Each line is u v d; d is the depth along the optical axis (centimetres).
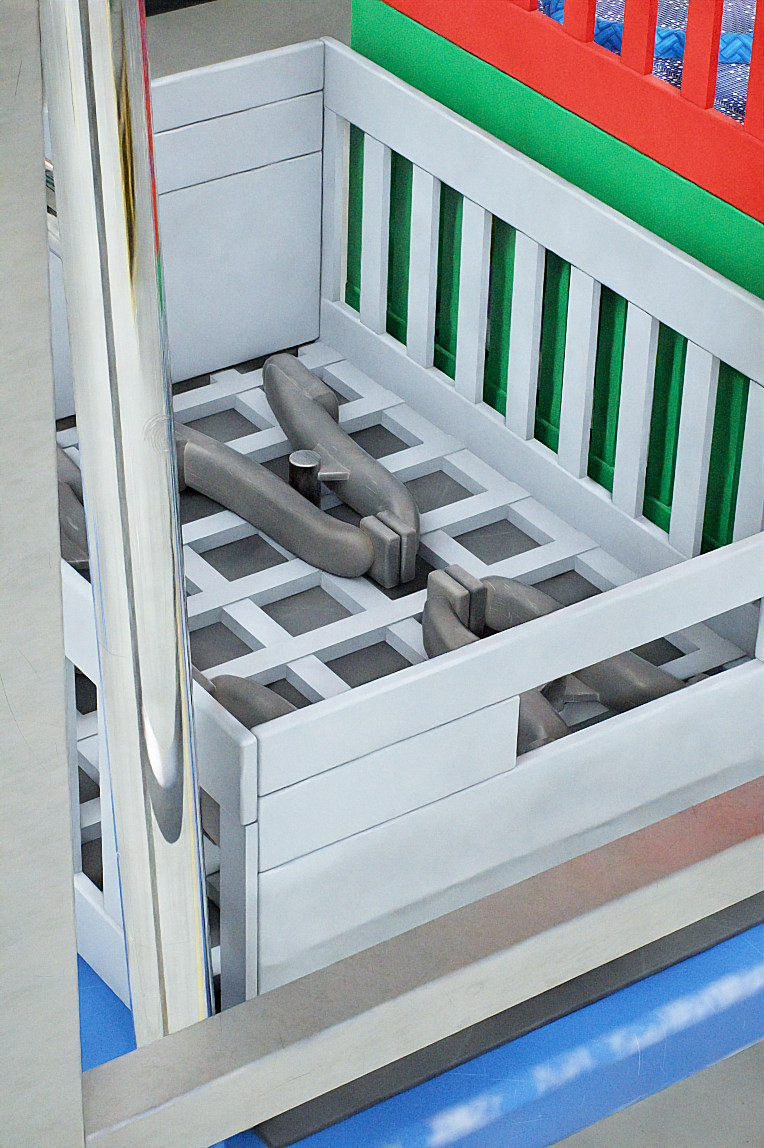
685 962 98.4
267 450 123.4
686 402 110.1
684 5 118.4
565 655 88.7
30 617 64.0
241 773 83.0
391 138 121.3
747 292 105.6
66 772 66.8
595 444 118.9
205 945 83.9
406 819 88.1
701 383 108.9
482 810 90.0
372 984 78.6
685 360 112.5
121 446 73.2
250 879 85.2
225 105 121.8
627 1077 96.0
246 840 84.3
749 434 107.5
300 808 85.0
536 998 96.2
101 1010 95.6
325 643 111.4
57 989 70.1
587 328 113.9
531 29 113.7
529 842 92.1
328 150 125.8
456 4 117.4
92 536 75.5
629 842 84.0
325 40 123.5
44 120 116.9
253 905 85.9
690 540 112.5
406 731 86.2
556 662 88.7
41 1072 71.1
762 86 103.6
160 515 74.8
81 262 70.4
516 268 116.7
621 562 116.7
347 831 86.7
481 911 81.3
